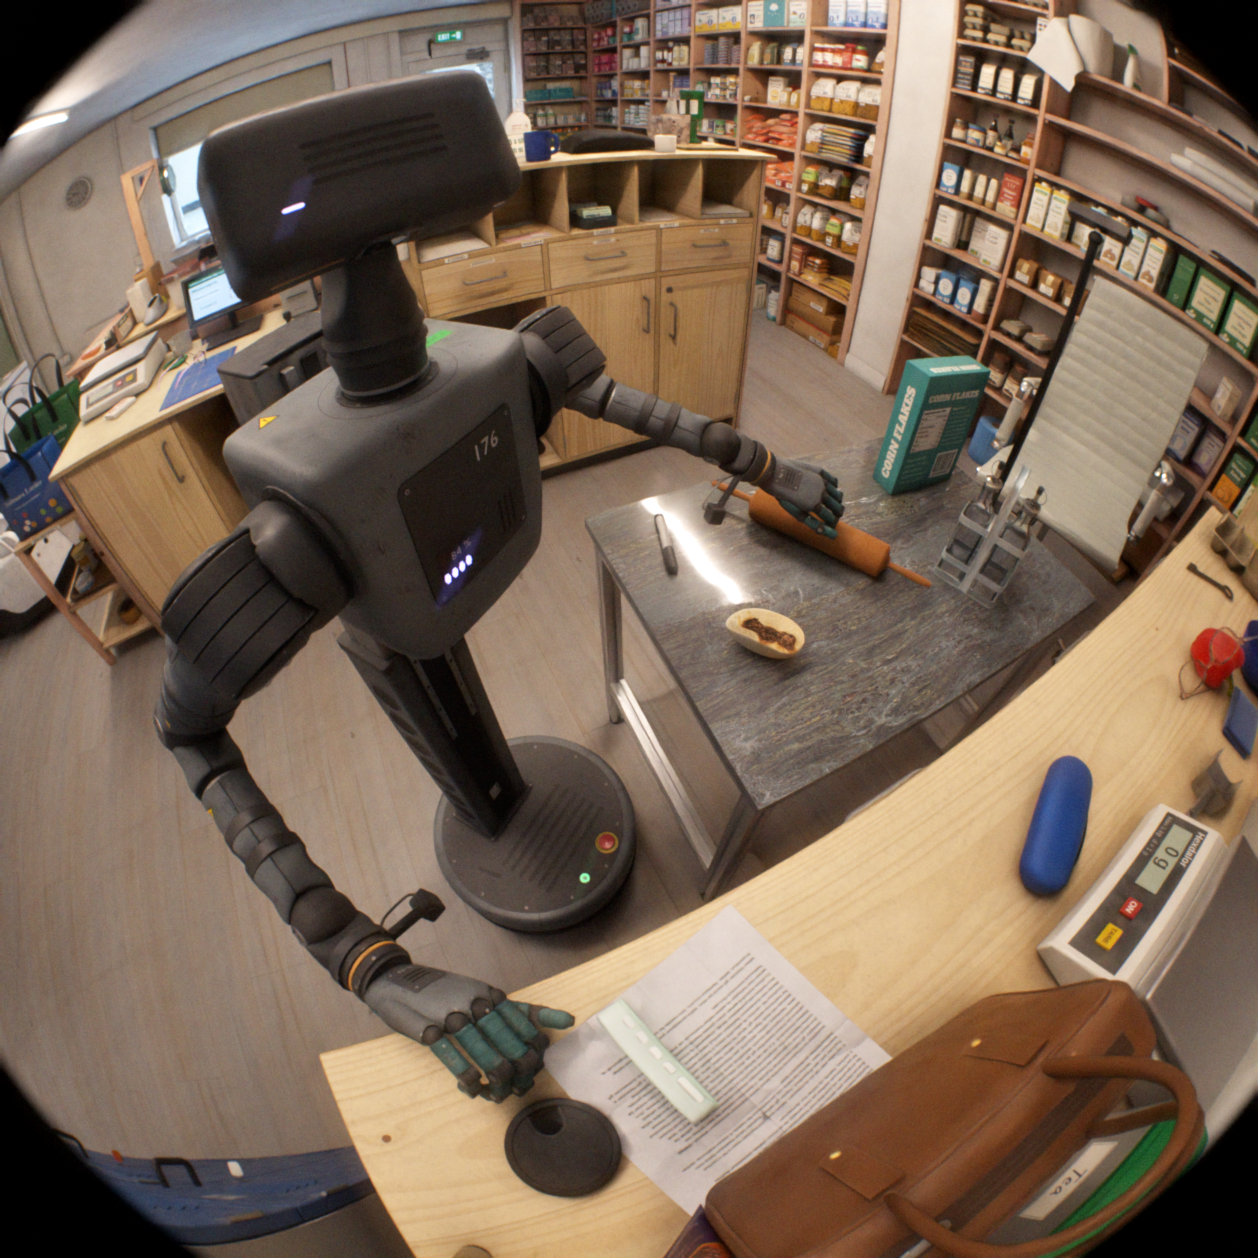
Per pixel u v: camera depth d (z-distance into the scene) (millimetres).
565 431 2089
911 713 780
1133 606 666
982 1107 192
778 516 981
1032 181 1479
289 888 398
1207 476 1347
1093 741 532
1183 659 600
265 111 174
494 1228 257
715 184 1825
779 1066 357
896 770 1461
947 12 1235
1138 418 1301
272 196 194
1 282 2121
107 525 1245
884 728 766
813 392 2758
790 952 421
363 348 321
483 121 248
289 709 1570
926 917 430
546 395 476
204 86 2319
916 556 988
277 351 388
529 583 1902
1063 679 589
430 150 236
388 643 436
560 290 1670
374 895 1234
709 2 2273
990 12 1107
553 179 1454
